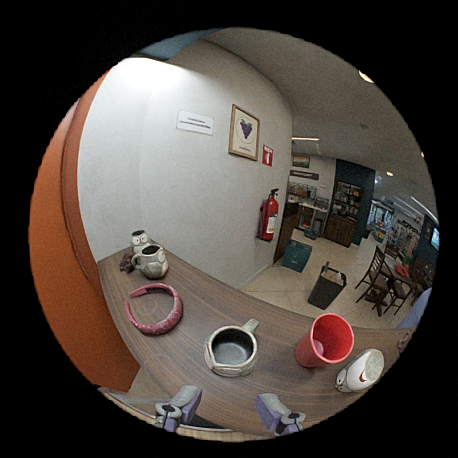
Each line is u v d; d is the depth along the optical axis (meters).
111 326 0.379
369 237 4.218
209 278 0.393
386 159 0.898
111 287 0.261
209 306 0.294
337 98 0.487
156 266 0.334
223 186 0.861
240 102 0.629
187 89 0.361
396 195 2.075
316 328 0.179
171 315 0.216
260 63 0.376
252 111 0.742
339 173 2.823
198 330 0.226
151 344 0.163
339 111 0.715
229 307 0.297
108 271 0.316
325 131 1.499
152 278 0.351
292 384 0.100
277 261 2.291
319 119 1.189
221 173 0.806
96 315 0.296
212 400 0.078
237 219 1.092
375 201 5.694
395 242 2.950
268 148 1.058
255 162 1.004
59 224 0.141
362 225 2.647
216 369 0.112
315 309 1.255
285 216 1.827
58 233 0.137
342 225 2.931
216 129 0.634
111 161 0.301
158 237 0.644
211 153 0.691
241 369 0.108
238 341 0.202
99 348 0.198
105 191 0.327
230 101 0.578
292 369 0.135
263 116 0.845
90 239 0.301
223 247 1.082
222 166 0.789
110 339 0.324
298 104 1.008
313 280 1.783
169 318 0.209
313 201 3.804
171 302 0.285
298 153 3.612
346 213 3.019
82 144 0.129
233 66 0.371
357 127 0.789
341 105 0.569
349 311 1.069
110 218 0.383
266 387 0.106
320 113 1.008
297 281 1.784
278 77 0.556
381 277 0.977
